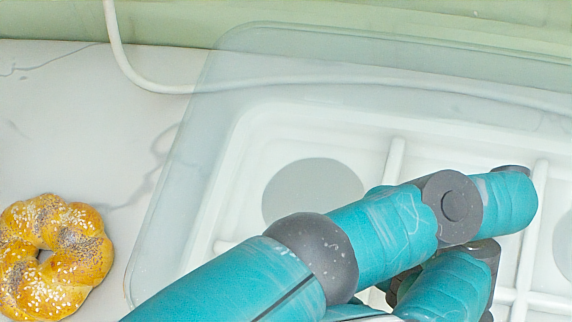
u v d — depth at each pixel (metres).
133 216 0.546
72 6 0.587
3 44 0.625
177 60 0.596
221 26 0.578
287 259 0.165
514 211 0.198
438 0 0.511
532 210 0.201
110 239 0.541
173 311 0.153
